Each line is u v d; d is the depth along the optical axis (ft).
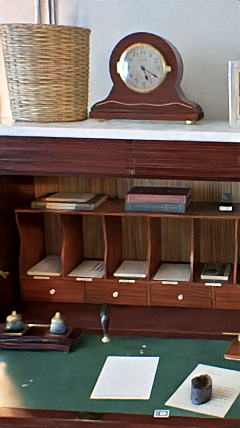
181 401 4.513
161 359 5.172
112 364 5.060
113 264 6.567
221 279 6.371
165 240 6.906
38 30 5.376
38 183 6.815
